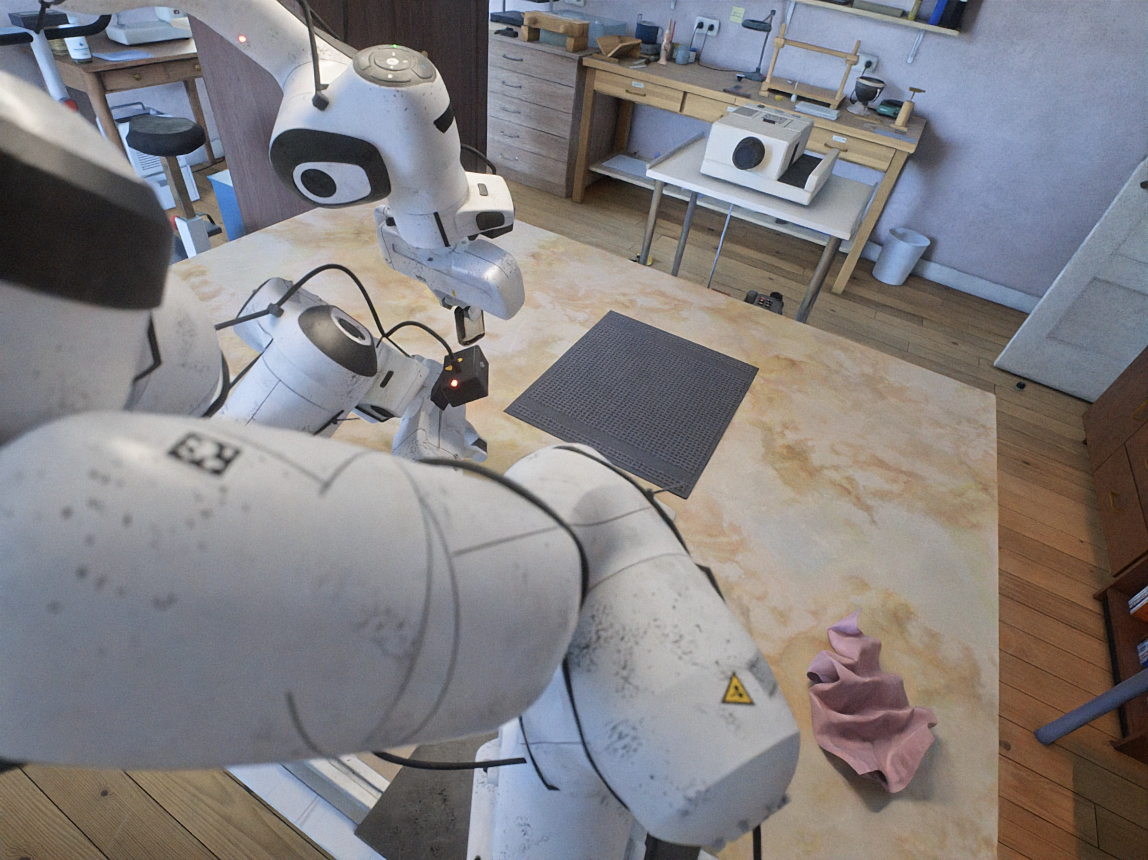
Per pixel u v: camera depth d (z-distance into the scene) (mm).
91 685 124
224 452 156
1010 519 2222
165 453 145
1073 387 2890
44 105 157
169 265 195
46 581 120
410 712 185
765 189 1344
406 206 588
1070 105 2944
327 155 518
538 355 1168
